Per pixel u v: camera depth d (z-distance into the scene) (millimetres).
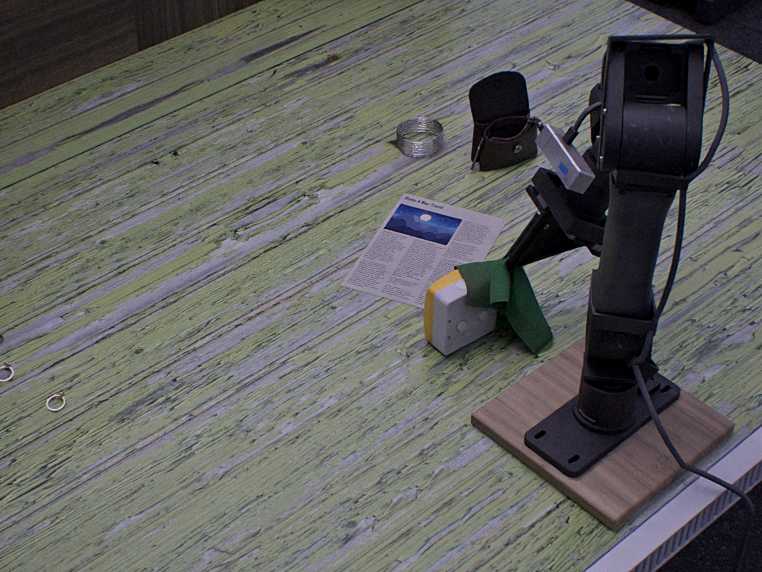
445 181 1872
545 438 1468
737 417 1529
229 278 1710
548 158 1502
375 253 1749
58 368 1583
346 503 1430
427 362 1595
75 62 2056
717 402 1547
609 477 1439
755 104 2028
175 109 2005
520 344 1620
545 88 2057
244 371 1581
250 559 1372
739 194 1854
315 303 1674
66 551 1378
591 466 1451
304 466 1469
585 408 1471
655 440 1480
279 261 1736
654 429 1493
